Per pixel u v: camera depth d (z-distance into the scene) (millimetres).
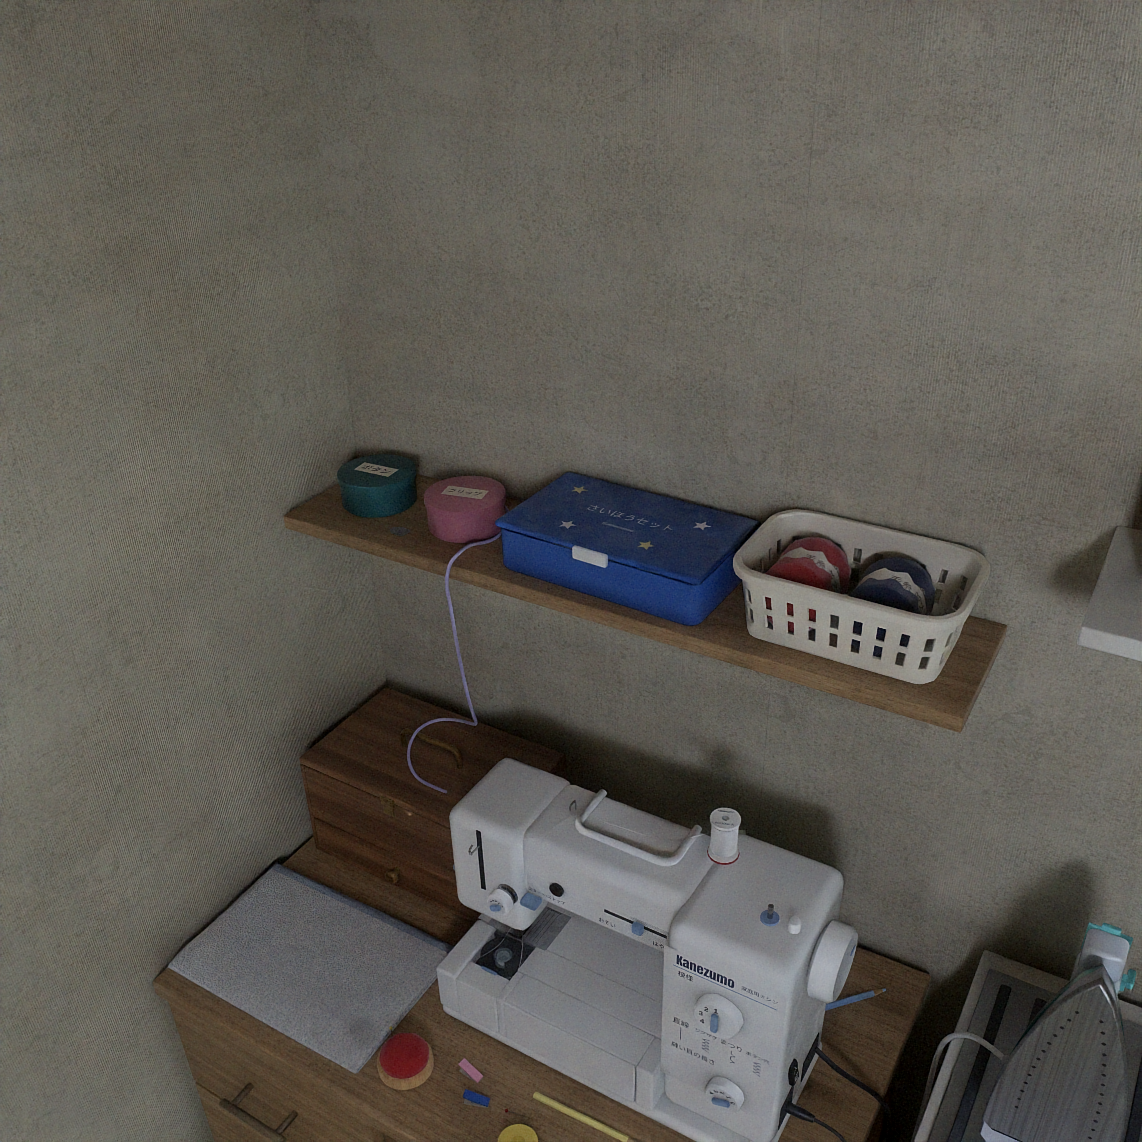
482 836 1158
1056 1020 922
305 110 1249
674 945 1041
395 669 1633
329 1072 1232
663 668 1360
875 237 997
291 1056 1251
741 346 1115
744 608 1133
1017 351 976
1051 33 853
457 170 1196
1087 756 1114
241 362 1261
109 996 1318
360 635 1576
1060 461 999
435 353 1326
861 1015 1280
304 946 1376
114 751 1237
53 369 1056
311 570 1452
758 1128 1100
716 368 1140
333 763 1445
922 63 912
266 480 1341
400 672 1630
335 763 1445
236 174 1188
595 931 1291
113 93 1037
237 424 1279
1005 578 1077
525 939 1283
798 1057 1111
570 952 1266
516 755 1450
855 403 1078
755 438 1153
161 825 1327
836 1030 1263
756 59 981
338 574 1502
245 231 1218
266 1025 1288
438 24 1128
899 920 1342
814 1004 1113
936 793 1231
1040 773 1151
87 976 1279
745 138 1018
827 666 1043
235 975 1338
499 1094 1205
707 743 1377
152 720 1275
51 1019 1246
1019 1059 963
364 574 1551
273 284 1273
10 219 981
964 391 1017
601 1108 1187
